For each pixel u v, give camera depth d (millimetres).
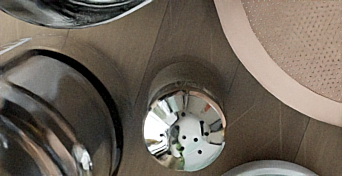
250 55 336
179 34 381
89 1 377
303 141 388
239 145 389
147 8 379
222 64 383
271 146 389
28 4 312
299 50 336
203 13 379
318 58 336
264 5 333
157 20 380
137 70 385
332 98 339
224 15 335
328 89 338
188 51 382
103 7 375
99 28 382
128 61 384
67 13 335
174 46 382
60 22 290
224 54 382
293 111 386
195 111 300
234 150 390
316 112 340
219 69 383
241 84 384
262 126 387
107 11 371
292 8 333
